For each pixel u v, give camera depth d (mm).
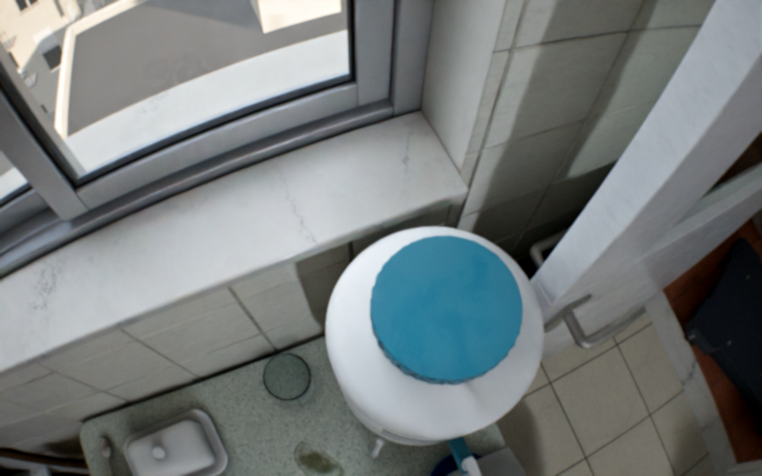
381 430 503
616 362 1586
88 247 484
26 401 575
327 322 457
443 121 528
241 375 798
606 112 549
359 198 520
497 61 386
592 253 409
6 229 462
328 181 528
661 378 1561
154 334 573
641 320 1652
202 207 510
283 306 670
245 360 817
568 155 618
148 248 487
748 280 1586
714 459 1420
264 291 603
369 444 762
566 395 1536
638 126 627
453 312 401
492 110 457
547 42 388
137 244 489
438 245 425
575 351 1600
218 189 519
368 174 533
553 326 682
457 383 389
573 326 609
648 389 1544
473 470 547
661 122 271
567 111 510
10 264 455
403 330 393
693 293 1704
